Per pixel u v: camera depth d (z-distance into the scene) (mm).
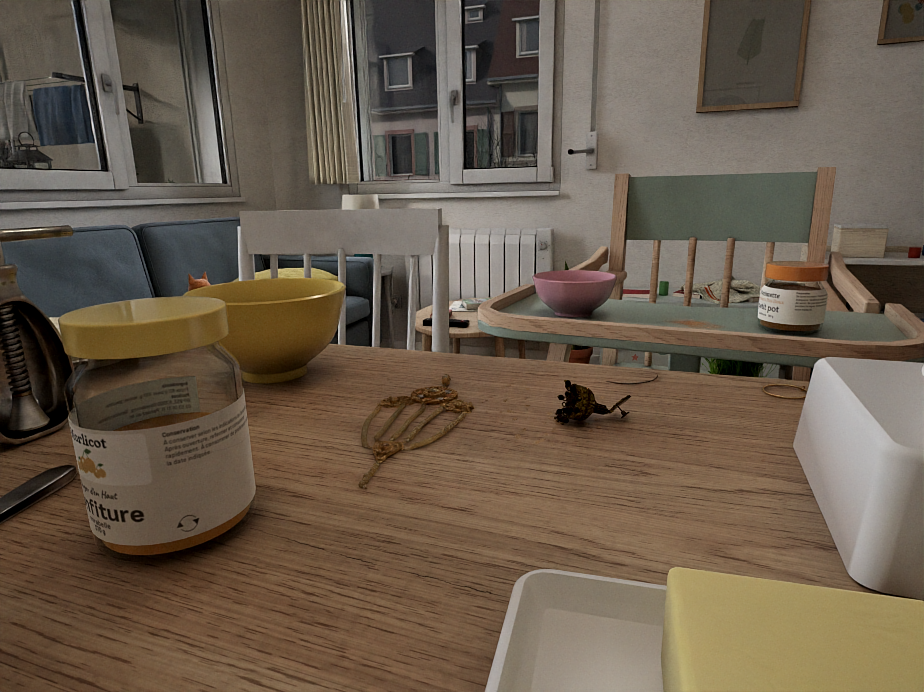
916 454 216
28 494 304
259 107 3292
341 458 352
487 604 225
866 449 239
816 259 1006
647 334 573
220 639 210
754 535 266
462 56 2911
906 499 218
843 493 256
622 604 209
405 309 3361
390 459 349
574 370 514
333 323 497
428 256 3121
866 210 2484
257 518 288
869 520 228
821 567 243
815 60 2418
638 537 266
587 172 2835
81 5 2298
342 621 218
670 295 2595
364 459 350
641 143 2721
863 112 2405
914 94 2335
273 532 276
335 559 255
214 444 256
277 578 243
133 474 241
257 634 212
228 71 3052
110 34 2422
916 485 216
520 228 2972
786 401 430
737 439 367
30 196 2169
